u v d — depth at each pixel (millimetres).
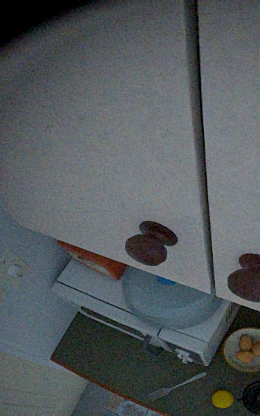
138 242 342
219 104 170
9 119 235
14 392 1120
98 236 463
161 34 121
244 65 134
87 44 133
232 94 159
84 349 1015
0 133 264
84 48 137
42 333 911
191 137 208
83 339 1030
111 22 113
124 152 248
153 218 347
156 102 181
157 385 973
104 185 314
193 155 227
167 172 258
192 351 781
